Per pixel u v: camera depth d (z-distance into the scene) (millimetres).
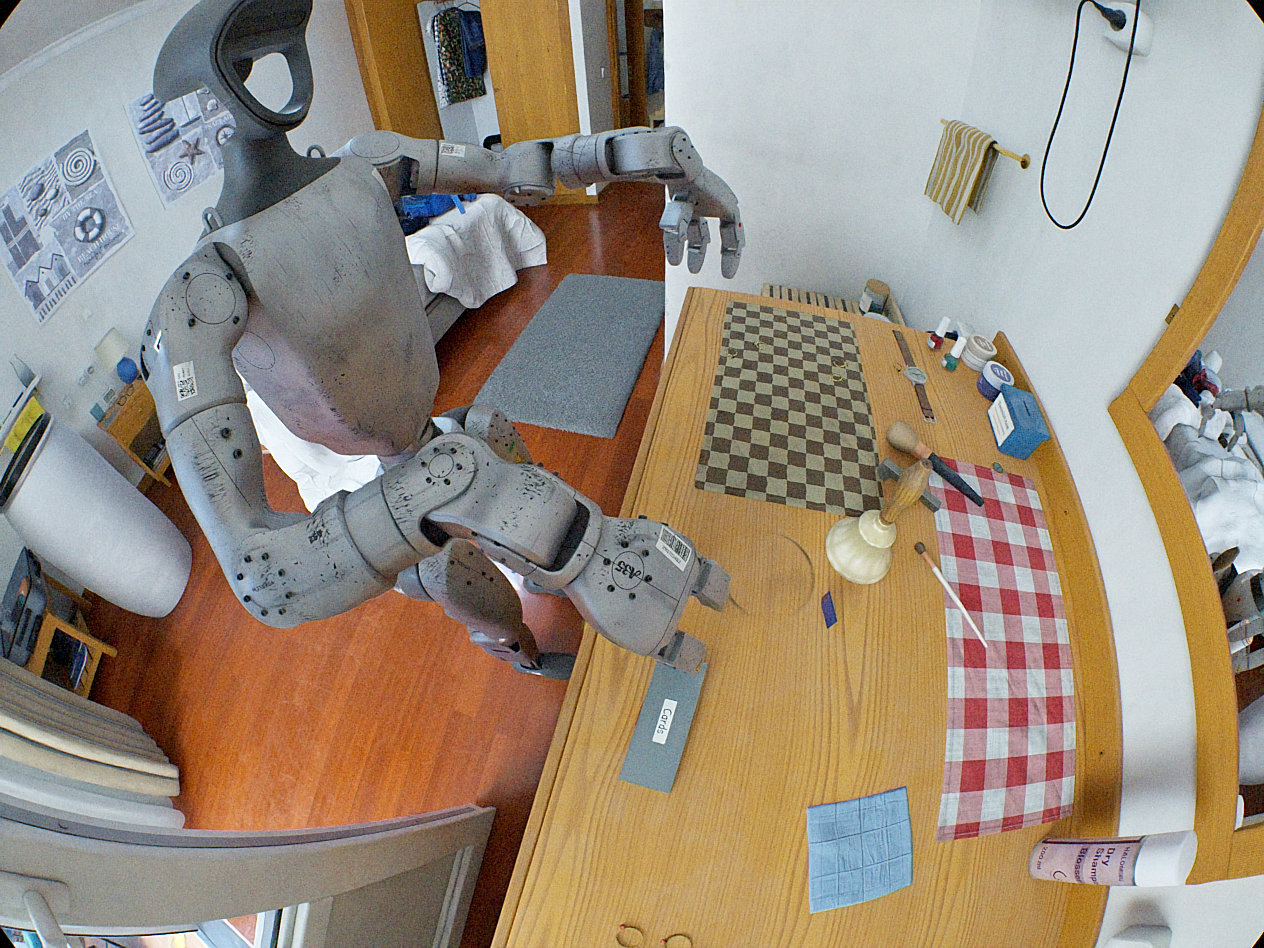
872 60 610
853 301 1170
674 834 285
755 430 536
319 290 249
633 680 370
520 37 1907
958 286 777
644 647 260
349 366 306
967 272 730
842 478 488
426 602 1182
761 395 573
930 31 482
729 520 464
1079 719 272
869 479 485
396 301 348
